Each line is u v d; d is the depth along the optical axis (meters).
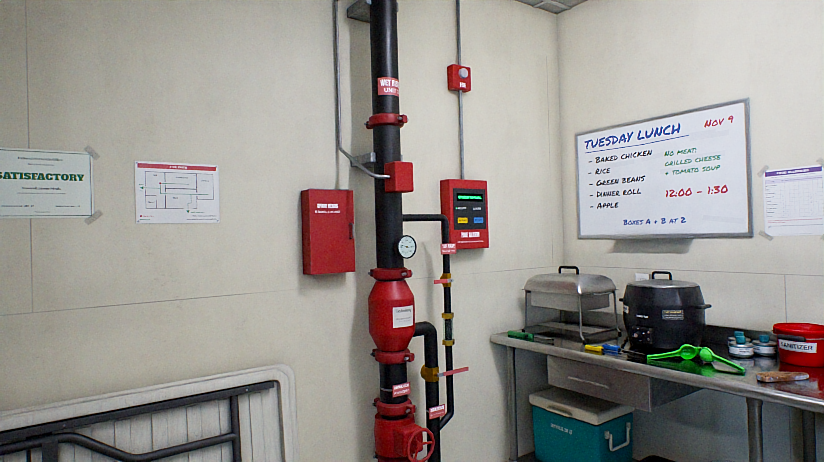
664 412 2.600
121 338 1.753
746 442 2.298
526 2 2.921
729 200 2.329
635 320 2.268
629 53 2.717
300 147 2.139
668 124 2.548
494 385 2.737
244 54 2.014
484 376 2.697
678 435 2.544
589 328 2.634
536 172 2.961
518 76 2.893
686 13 2.475
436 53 2.562
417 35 2.497
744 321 2.295
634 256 2.715
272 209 2.065
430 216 2.285
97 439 1.589
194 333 1.887
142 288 1.793
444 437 2.537
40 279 1.629
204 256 1.913
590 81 2.912
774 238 2.196
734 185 2.311
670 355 2.089
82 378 1.687
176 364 1.850
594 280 2.551
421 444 2.037
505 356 2.788
